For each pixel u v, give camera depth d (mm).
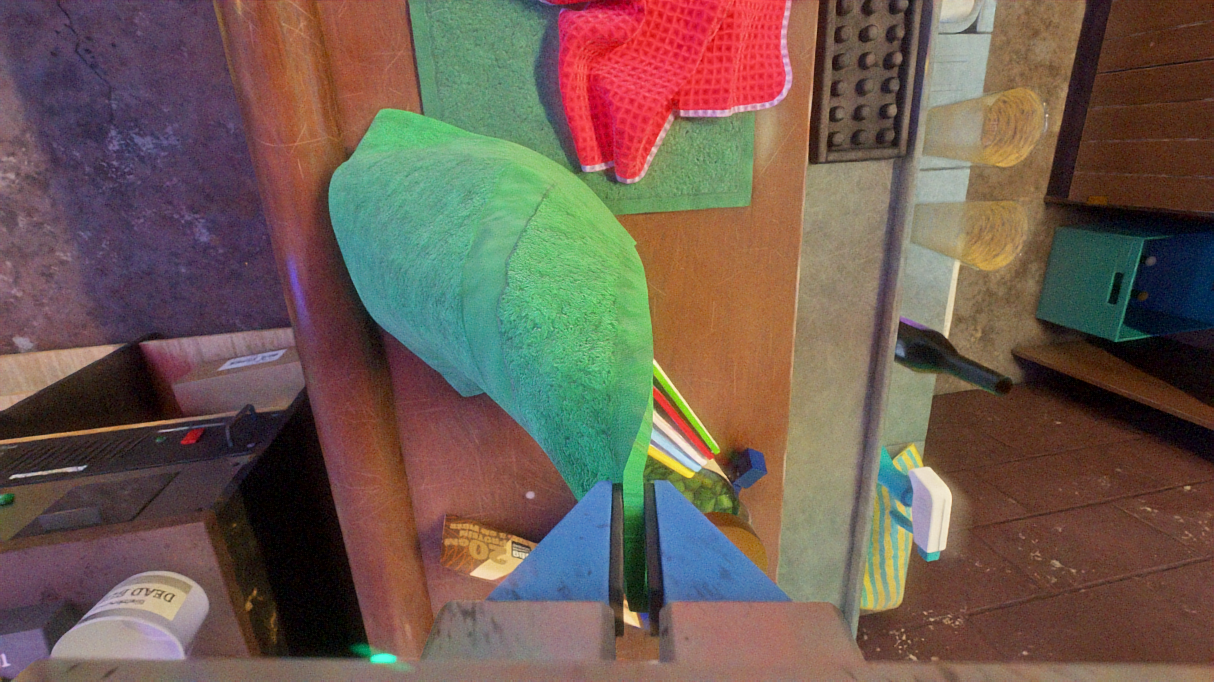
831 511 579
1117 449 1545
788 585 600
